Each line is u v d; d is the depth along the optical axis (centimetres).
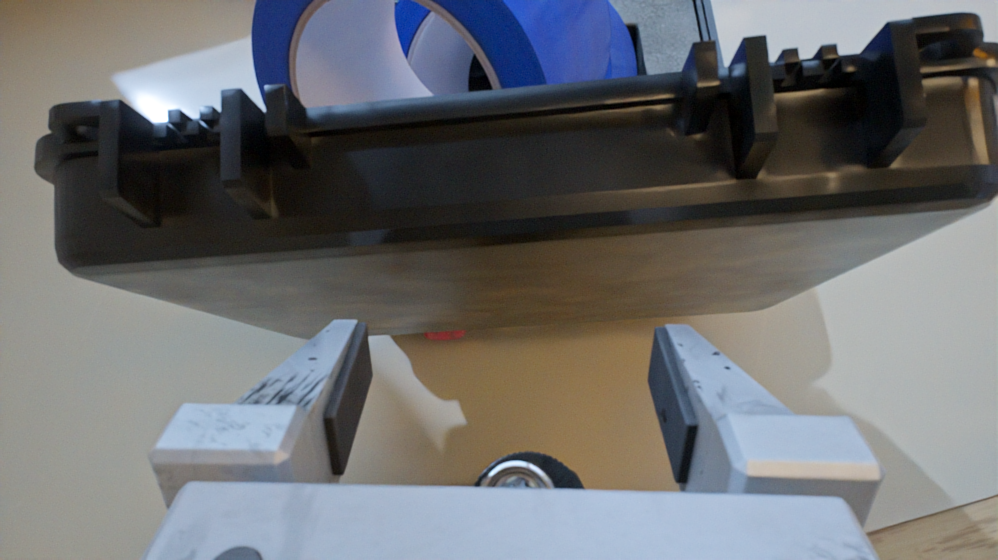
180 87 45.0
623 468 32.4
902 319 33.7
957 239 35.0
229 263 14.4
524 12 19.0
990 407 31.7
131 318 38.6
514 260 15.4
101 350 38.0
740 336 34.3
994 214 35.3
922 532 30.1
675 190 12.9
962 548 29.7
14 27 48.9
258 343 37.1
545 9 20.0
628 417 33.3
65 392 37.3
